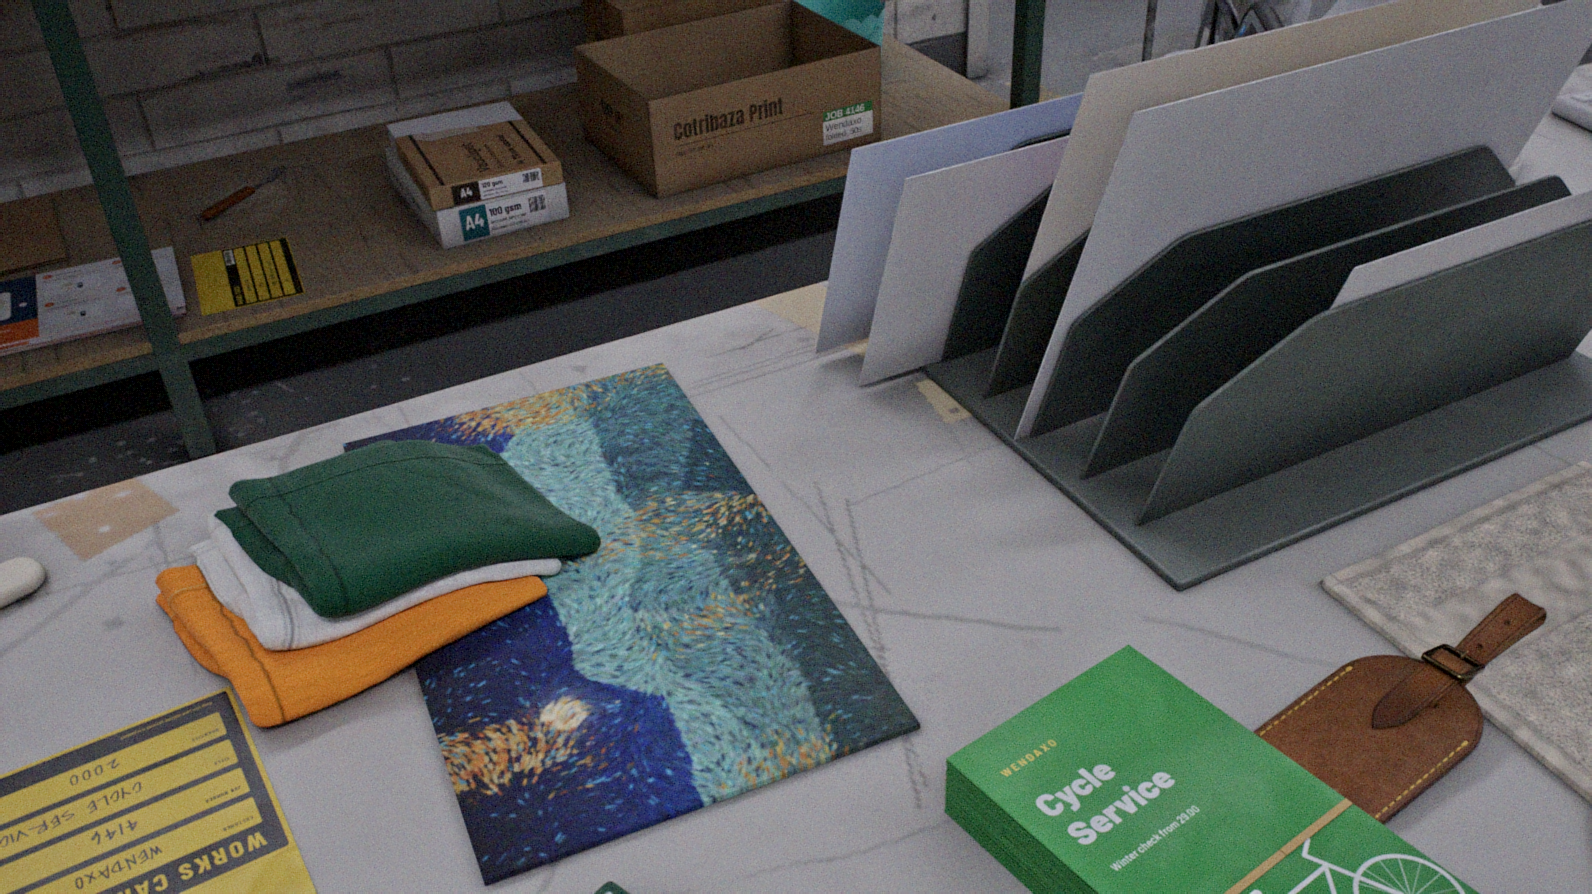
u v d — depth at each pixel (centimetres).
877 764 56.7
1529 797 54.3
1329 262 65.5
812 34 261.2
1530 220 63.0
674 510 70.1
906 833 53.9
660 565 66.7
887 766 56.6
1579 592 63.1
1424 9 69.0
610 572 66.4
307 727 59.4
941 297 75.6
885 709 58.7
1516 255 64.5
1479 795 54.5
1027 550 67.3
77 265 222.7
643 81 257.2
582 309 251.1
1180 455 63.6
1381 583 64.0
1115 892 47.8
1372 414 71.0
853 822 54.4
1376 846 49.0
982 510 69.9
